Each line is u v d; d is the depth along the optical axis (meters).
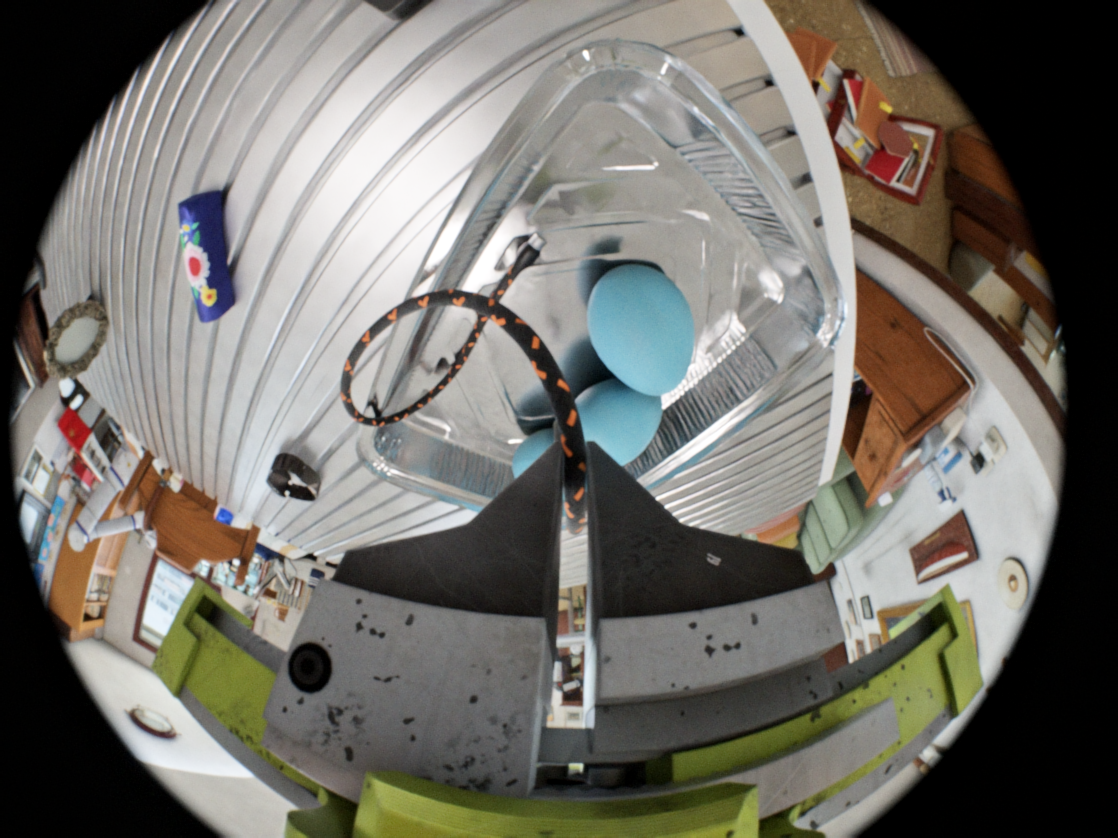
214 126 0.066
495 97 0.103
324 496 0.376
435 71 0.088
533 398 0.252
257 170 0.103
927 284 0.396
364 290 0.190
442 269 0.132
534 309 0.196
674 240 0.160
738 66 0.074
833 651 1.747
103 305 0.106
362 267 0.166
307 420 0.264
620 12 0.066
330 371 0.223
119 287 0.106
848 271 0.157
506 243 0.163
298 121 0.090
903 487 0.698
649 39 0.073
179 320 0.161
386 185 0.133
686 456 0.239
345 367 0.144
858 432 0.780
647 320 0.142
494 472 0.299
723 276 0.174
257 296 0.175
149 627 1.481
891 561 0.885
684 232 0.156
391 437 0.250
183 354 0.187
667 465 0.248
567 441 0.086
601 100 0.102
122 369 0.177
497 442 0.288
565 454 0.088
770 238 0.134
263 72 0.055
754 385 0.196
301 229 0.140
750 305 0.188
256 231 0.132
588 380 0.239
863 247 0.616
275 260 0.160
